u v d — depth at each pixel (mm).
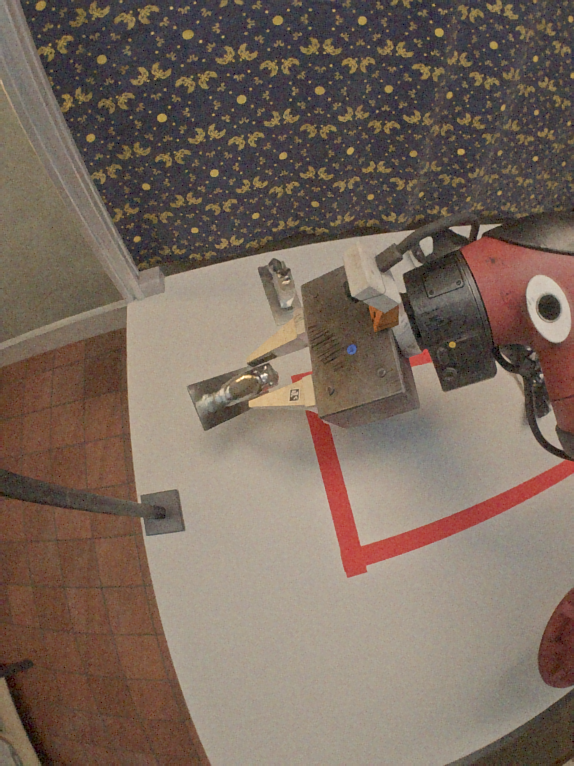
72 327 1454
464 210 635
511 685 313
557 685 286
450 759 263
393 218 631
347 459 483
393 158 511
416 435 494
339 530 443
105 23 216
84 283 1262
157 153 413
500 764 539
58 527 1189
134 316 589
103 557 1150
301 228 645
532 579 389
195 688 344
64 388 1454
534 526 424
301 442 495
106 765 683
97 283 1289
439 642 365
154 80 310
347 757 287
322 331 294
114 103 323
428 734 295
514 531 425
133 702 881
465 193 587
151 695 905
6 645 904
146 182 456
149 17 229
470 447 483
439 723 302
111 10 204
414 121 434
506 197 636
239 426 506
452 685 331
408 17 280
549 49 286
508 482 457
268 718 325
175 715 871
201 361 549
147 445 494
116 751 739
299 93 387
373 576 415
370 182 563
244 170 483
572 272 176
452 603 389
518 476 459
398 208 605
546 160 522
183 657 365
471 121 440
